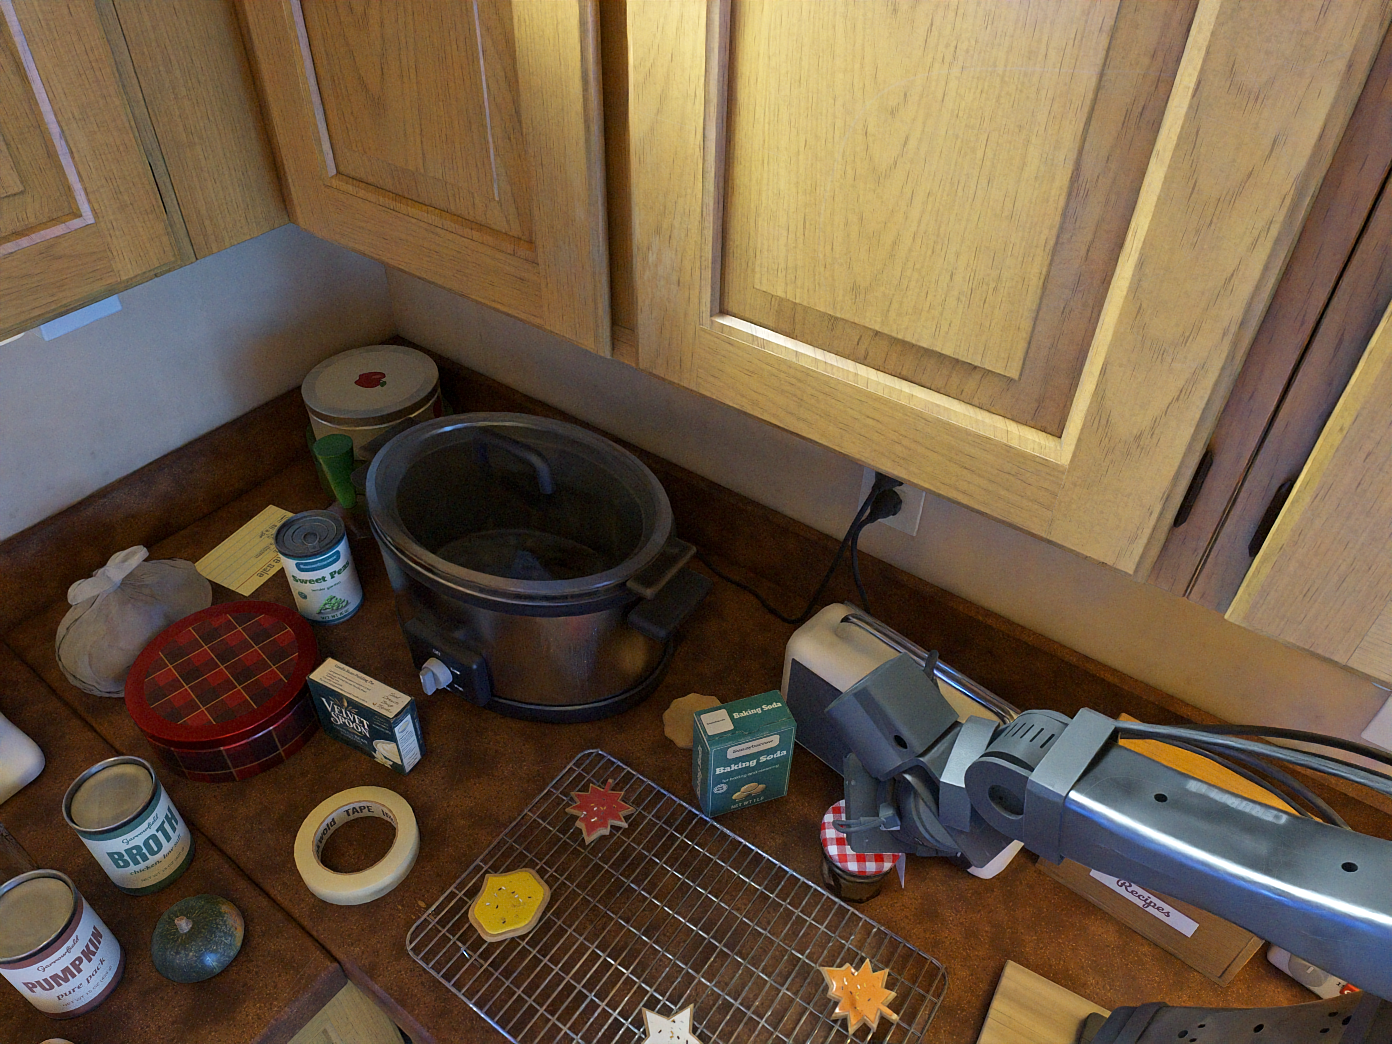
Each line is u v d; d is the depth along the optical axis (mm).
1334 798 858
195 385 1198
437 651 972
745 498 1146
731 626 1126
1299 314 414
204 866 889
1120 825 509
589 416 1258
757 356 588
